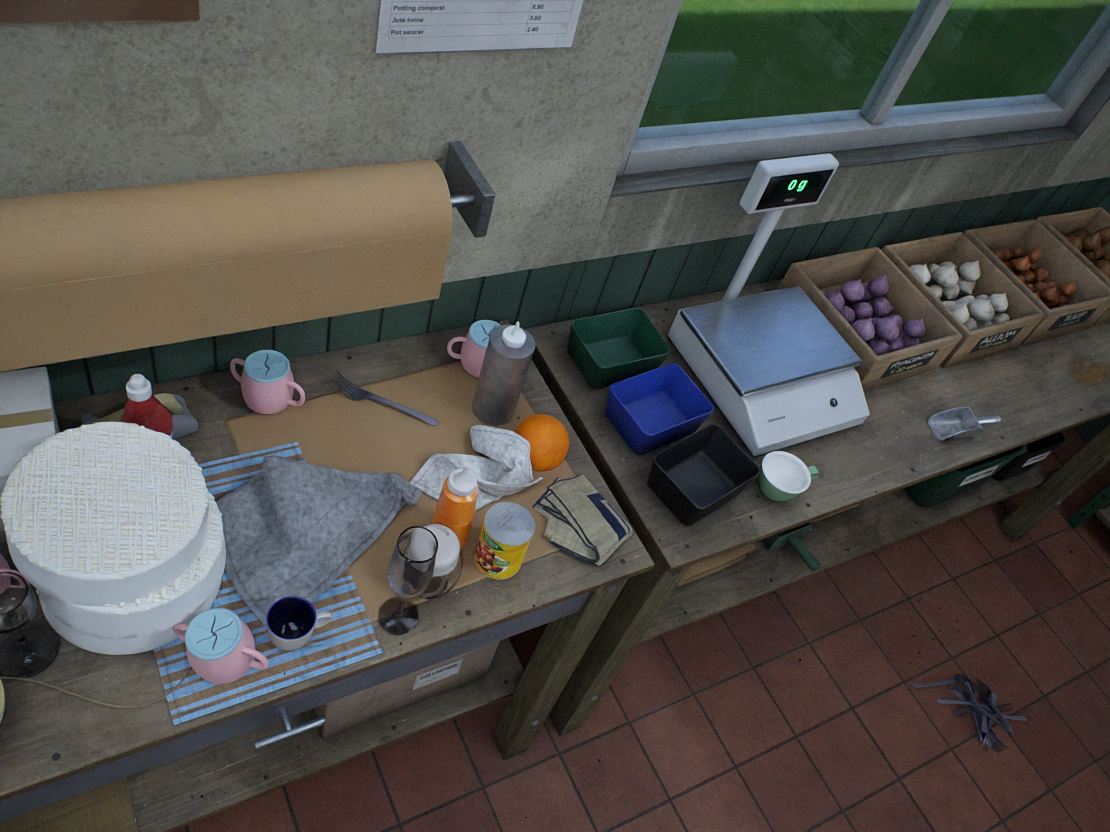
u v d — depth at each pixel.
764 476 1.657
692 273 1.962
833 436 1.852
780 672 2.455
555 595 1.417
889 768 2.353
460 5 1.210
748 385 1.729
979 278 2.238
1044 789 2.425
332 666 1.259
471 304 1.705
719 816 2.166
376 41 1.197
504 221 1.574
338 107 1.252
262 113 1.206
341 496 1.401
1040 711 2.579
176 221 1.107
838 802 2.261
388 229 1.243
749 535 1.637
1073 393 2.140
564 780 2.131
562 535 1.474
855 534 2.507
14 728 1.117
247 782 1.739
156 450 1.170
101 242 1.070
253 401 1.461
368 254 1.256
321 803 1.973
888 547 2.829
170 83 1.118
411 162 1.281
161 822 1.662
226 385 1.517
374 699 1.785
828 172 1.710
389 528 1.419
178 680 1.198
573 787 2.126
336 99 1.241
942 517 2.628
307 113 1.237
